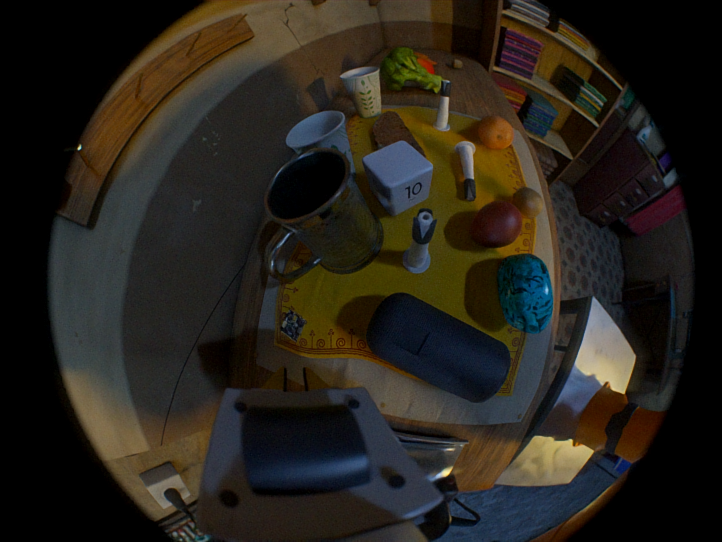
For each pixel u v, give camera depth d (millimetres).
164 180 104
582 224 872
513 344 185
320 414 51
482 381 126
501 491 572
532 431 187
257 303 271
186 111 80
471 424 178
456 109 288
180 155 111
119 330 64
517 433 161
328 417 50
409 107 289
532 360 177
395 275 229
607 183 445
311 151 136
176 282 160
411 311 154
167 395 122
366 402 80
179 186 130
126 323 77
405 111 288
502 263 188
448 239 226
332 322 231
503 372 123
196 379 188
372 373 214
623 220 508
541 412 201
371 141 281
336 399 79
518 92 393
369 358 215
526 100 437
